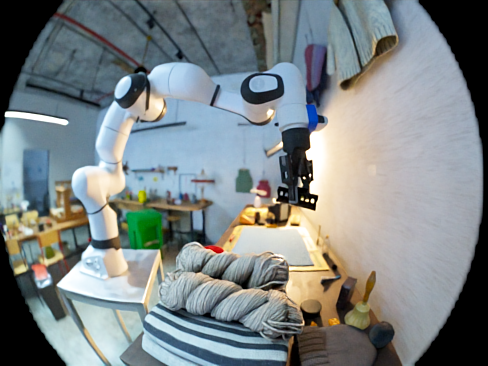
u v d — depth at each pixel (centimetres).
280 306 21.7
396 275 28.8
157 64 250.0
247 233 104.5
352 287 35.5
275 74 35.7
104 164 48.0
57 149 260.0
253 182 311.7
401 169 32.5
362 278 47.2
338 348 20.3
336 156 85.0
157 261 65.2
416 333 10.9
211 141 323.7
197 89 42.2
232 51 237.2
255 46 219.6
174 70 38.6
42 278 55.2
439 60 8.9
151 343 21.3
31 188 275.3
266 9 142.9
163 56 230.1
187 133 333.1
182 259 39.8
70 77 182.9
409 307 18.7
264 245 85.8
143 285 44.3
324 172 107.4
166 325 23.2
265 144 304.5
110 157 44.9
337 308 36.3
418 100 21.8
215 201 327.3
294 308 22.4
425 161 22.5
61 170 279.4
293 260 68.1
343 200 74.9
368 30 26.3
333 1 40.7
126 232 341.0
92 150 392.7
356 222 59.5
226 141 318.0
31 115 79.4
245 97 37.7
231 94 49.1
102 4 77.2
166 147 344.2
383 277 34.7
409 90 24.3
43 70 102.0
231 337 22.0
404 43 19.2
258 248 82.3
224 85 314.0
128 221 225.5
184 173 337.8
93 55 162.9
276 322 19.8
